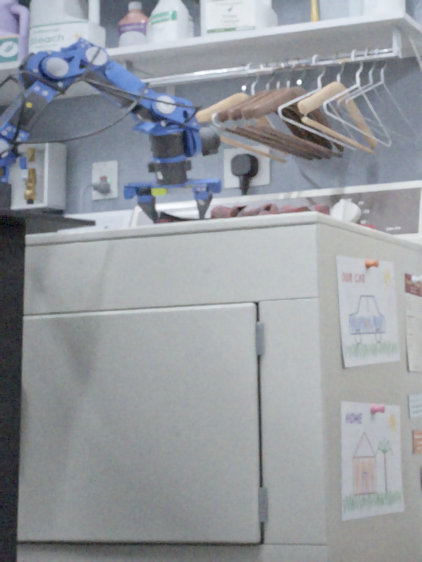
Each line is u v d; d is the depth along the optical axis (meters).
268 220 1.902
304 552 1.766
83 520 1.872
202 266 1.922
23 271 1.828
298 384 1.827
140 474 1.859
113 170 2.944
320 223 1.891
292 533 1.778
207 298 1.906
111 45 3.034
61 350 1.951
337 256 1.937
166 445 1.857
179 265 1.935
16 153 1.865
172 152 2.051
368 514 1.921
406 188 2.483
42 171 3.003
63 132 3.020
